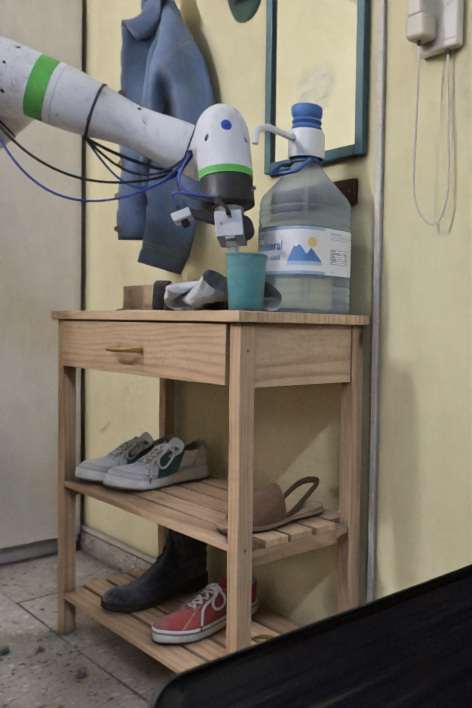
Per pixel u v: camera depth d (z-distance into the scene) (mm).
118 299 2199
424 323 1354
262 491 1383
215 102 1793
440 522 1335
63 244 2290
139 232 1841
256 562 1267
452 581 1021
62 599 1738
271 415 1682
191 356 1311
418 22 1270
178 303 1356
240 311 1199
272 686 775
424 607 965
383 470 1434
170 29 1760
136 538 2143
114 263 2213
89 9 2304
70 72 1355
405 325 1387
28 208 2206
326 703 814
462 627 1008
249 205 1368
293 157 1435
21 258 2197
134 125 1399
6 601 1944
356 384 1429
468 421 1286
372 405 1438
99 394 2298
